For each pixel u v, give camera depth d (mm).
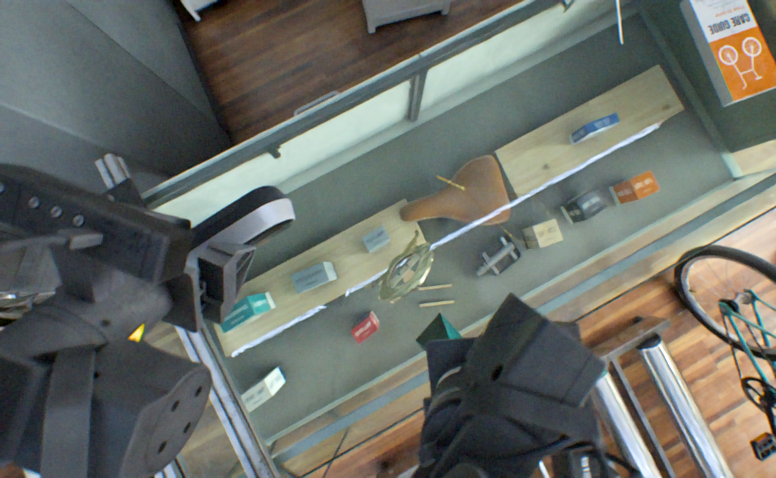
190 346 523
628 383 1453
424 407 267
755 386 1511
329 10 1699
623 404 1338
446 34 1688
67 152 680
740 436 1488
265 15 1695
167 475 503
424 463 194
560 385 177
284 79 1659
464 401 193
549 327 177
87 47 812
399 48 1679
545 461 1474
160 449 188
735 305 1272
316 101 659
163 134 992
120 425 160
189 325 282
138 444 165
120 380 177
